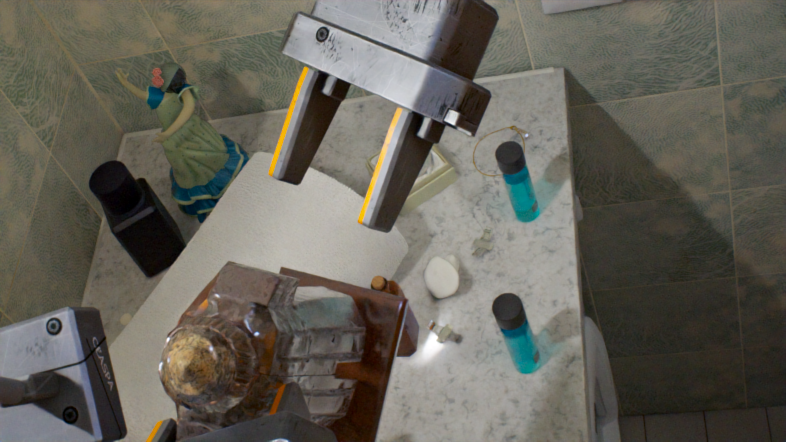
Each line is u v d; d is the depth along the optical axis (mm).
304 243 1106
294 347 539
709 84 1301
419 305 1159
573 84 1320
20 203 1212
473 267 1167
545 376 1067
